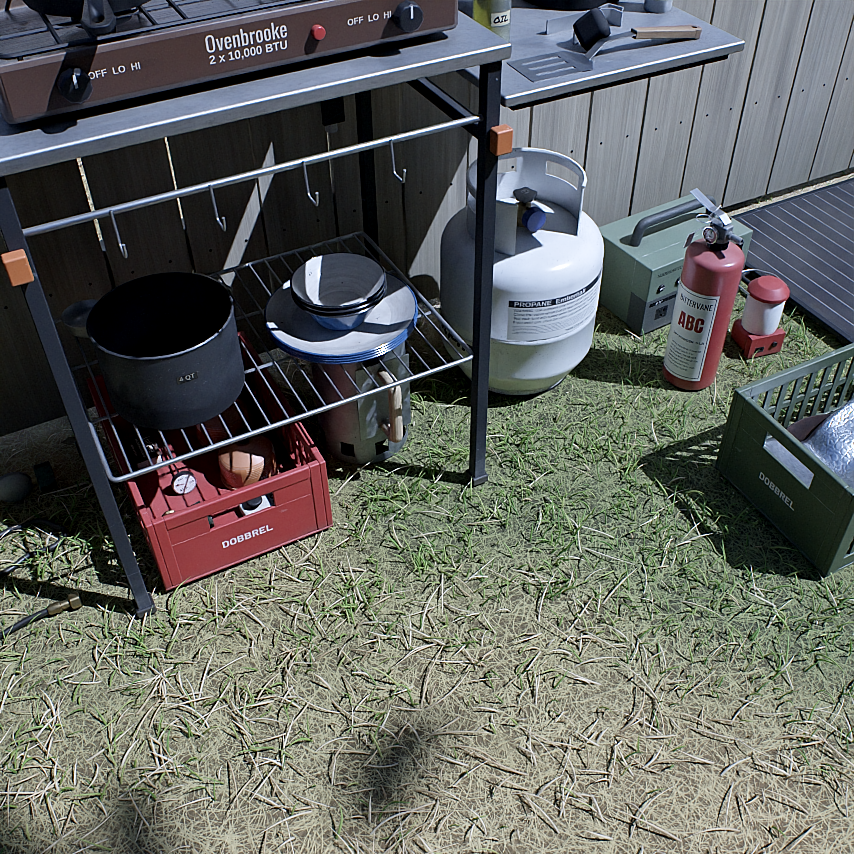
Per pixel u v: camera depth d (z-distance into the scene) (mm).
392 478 1753
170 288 1482
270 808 1296
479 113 1262
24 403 1779
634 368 1970
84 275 1677
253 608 1542
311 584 1575
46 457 1804
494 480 1746
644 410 1875
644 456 1783
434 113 1813
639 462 1771
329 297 1582
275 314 1568
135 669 1459
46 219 1582
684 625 1502
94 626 1518
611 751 1350
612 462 1772
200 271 1785
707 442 1808
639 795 1302
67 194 1573
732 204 2387
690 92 2088
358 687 1423
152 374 1333
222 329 1357
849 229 2308
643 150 2130
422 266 2034
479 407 1606
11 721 1393
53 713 1395
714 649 1469
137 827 1278
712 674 1437
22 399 1772
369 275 1570
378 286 1538
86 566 1608
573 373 1962
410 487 1729
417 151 1848
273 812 1292
